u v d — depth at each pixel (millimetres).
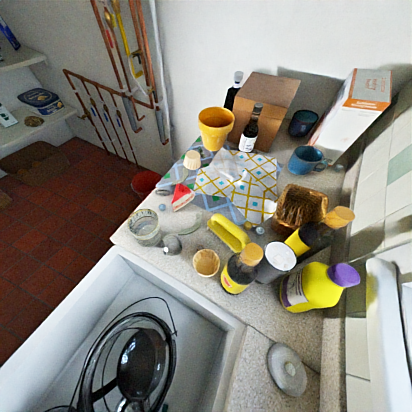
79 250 1487
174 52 1024
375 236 465
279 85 760
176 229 612
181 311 707
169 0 898
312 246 451
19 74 1702
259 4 771
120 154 2045
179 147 1506
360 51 741
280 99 707
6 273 1403
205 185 714
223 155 812
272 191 710
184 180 725
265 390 424
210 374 604
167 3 908
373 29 702
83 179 1878
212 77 1011
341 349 417
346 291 475
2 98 1673
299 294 419
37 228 1584
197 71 1028
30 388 541
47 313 1273
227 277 427
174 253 543
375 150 671
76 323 580
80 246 1504
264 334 471
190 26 917
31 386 541
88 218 1641
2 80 1642
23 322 1253
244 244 518
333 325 453
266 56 853
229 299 505
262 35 818
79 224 1608
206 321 692
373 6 677
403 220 419
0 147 1503
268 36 812
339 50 757
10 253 1476
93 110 1585
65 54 1421
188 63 1024
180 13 906
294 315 494
